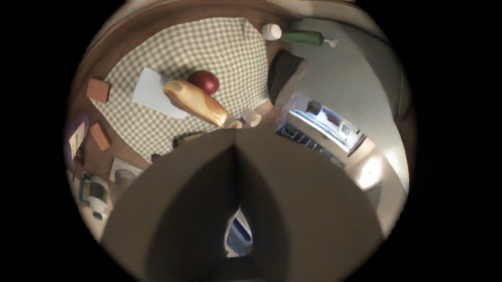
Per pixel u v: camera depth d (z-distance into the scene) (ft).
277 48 1.029
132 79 0.403
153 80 0.521
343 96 0.894
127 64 0.293
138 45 0.264
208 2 0.260
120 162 0.567
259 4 0.366
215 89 0.731
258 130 0.176
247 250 3.441
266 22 0.675
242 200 0.172
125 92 0.408
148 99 0.576
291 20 0.688
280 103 1.381
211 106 0.549
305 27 0.654
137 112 0.580
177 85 0.431
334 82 0.913
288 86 1.141
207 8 0.342
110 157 0.467
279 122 8.864
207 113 0.534
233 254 2.591
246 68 1.017
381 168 1.275
